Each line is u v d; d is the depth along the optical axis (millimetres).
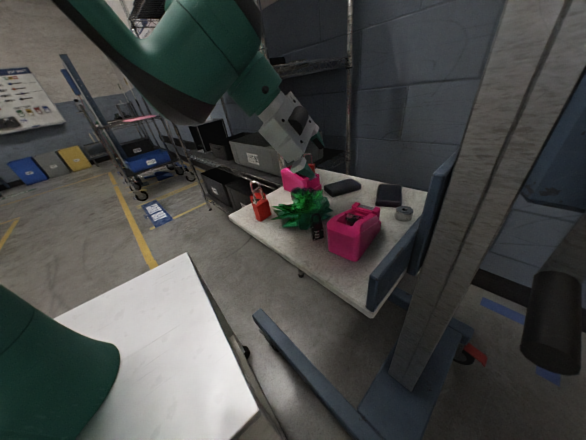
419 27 668
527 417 581
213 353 308
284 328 896
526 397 614
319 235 411
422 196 485
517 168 198
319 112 1100
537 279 193
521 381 644
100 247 1676
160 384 284
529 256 738
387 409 510
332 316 908
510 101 182
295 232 446
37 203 2893
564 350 141
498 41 172
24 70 3615
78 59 3985
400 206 432
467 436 570
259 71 326
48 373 236
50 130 4041
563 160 170
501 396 623
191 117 270
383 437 474
